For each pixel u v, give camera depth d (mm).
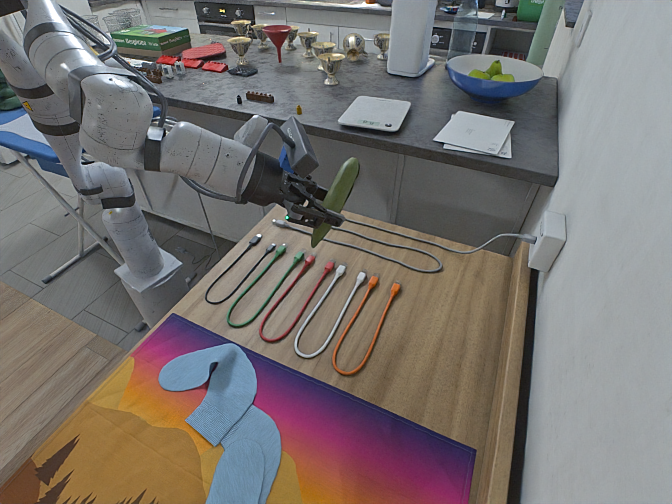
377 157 1181
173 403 555
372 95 1162
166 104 485
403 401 559
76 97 396
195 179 475
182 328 659
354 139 958
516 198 1062
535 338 588
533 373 539
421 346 632
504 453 448
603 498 267
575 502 304
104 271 1820
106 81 386
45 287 1738
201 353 618
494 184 1065
